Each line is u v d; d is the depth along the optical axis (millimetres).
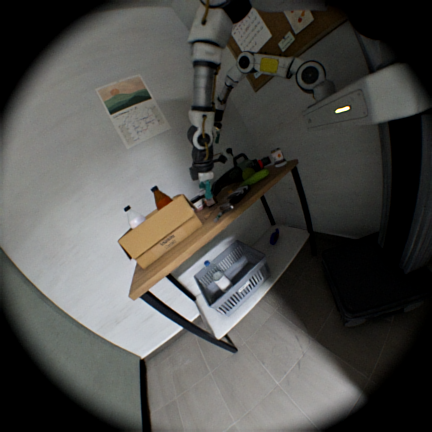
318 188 823
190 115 283
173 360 696
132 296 339
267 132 877
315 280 768
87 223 562
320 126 312
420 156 176
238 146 967
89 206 562
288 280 891
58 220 480
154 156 705
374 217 577
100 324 591
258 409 321
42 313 354
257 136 969
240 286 632
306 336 523
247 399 375
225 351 650
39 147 388
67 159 477
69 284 510
